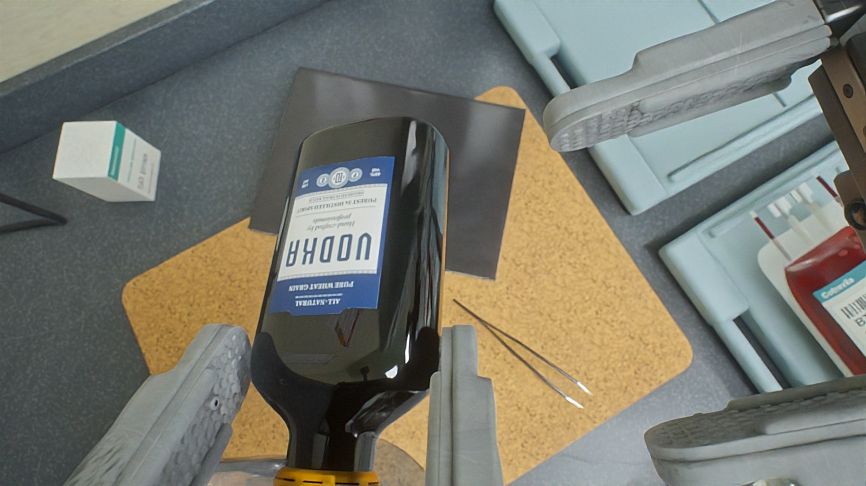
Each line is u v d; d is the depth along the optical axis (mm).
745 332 407
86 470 102
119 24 418
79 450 387
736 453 111
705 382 397
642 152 424
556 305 409
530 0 465
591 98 133
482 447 105
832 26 120
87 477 100
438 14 489
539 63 451
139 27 418
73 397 397
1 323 413
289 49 480
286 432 385
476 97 459
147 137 456
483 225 416
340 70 473
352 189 161
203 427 129
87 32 409
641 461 382
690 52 127
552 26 457
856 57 128
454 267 407
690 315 411
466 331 142
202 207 438
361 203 157
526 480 379
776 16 122
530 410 387
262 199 424
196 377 127
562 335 402
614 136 153
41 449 387
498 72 471
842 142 143
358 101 447
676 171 418
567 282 413
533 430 384
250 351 160
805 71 442
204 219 435
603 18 458
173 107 464
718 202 436
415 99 447
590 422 385
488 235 414
